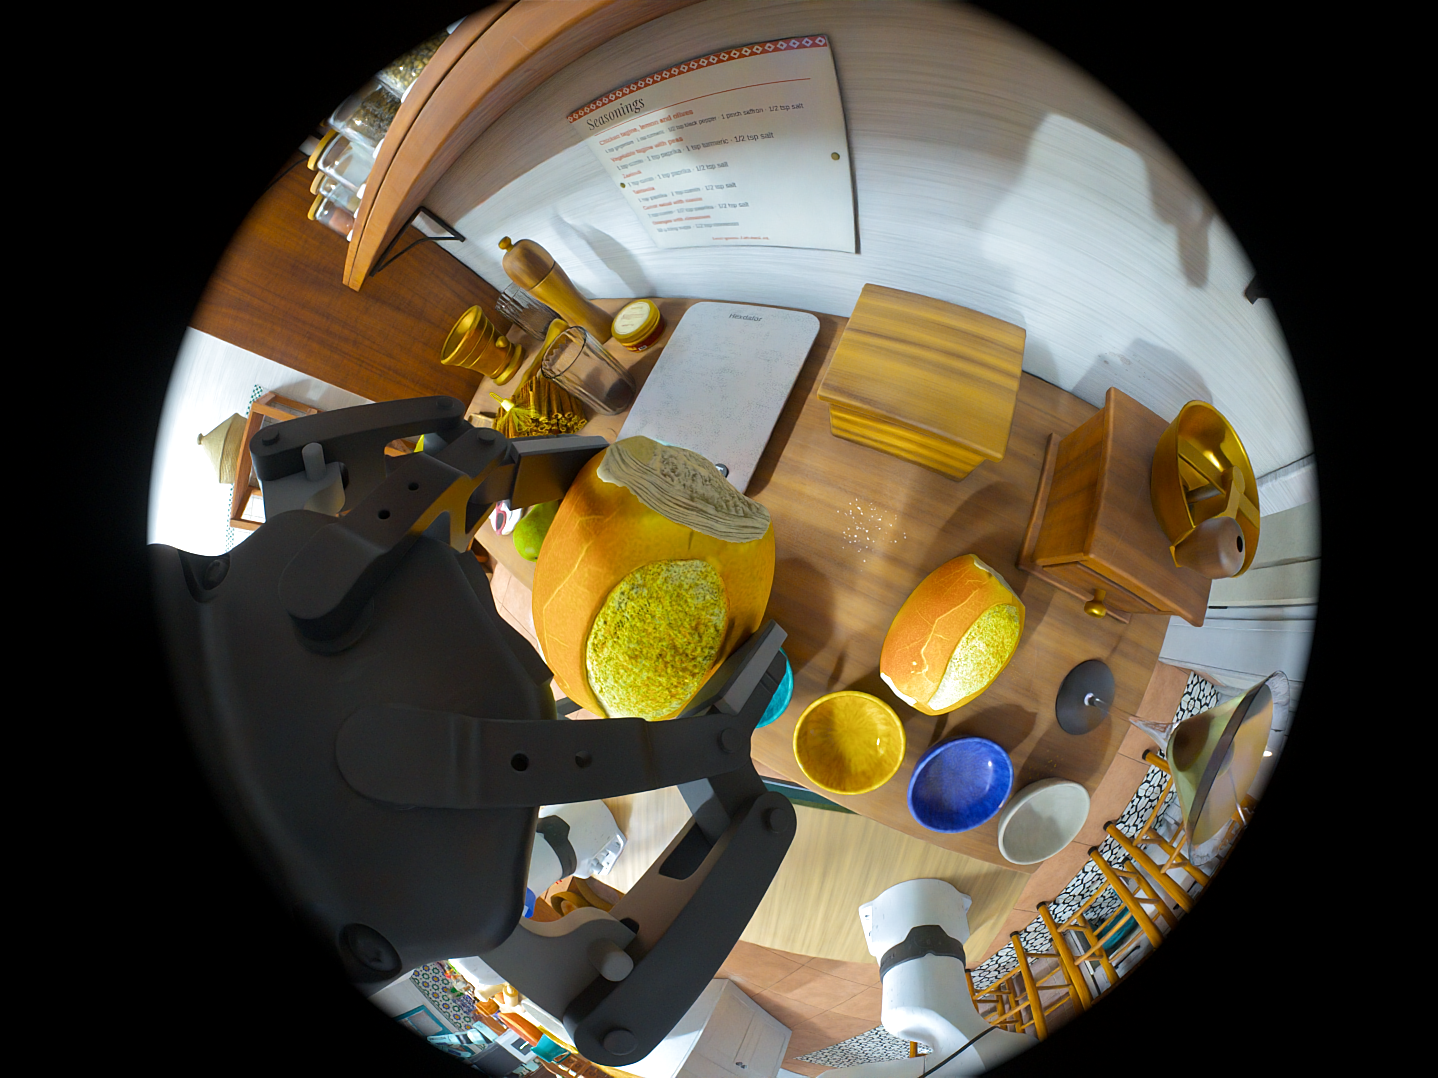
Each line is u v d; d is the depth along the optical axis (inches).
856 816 14.49
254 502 24.39
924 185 5.02
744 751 2.33
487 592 2.03
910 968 6.81
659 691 3.70
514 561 15.71
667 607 3.31
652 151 6.34
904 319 7.40
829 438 11.10
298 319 7.16
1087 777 6.19
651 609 3.32
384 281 11.28
